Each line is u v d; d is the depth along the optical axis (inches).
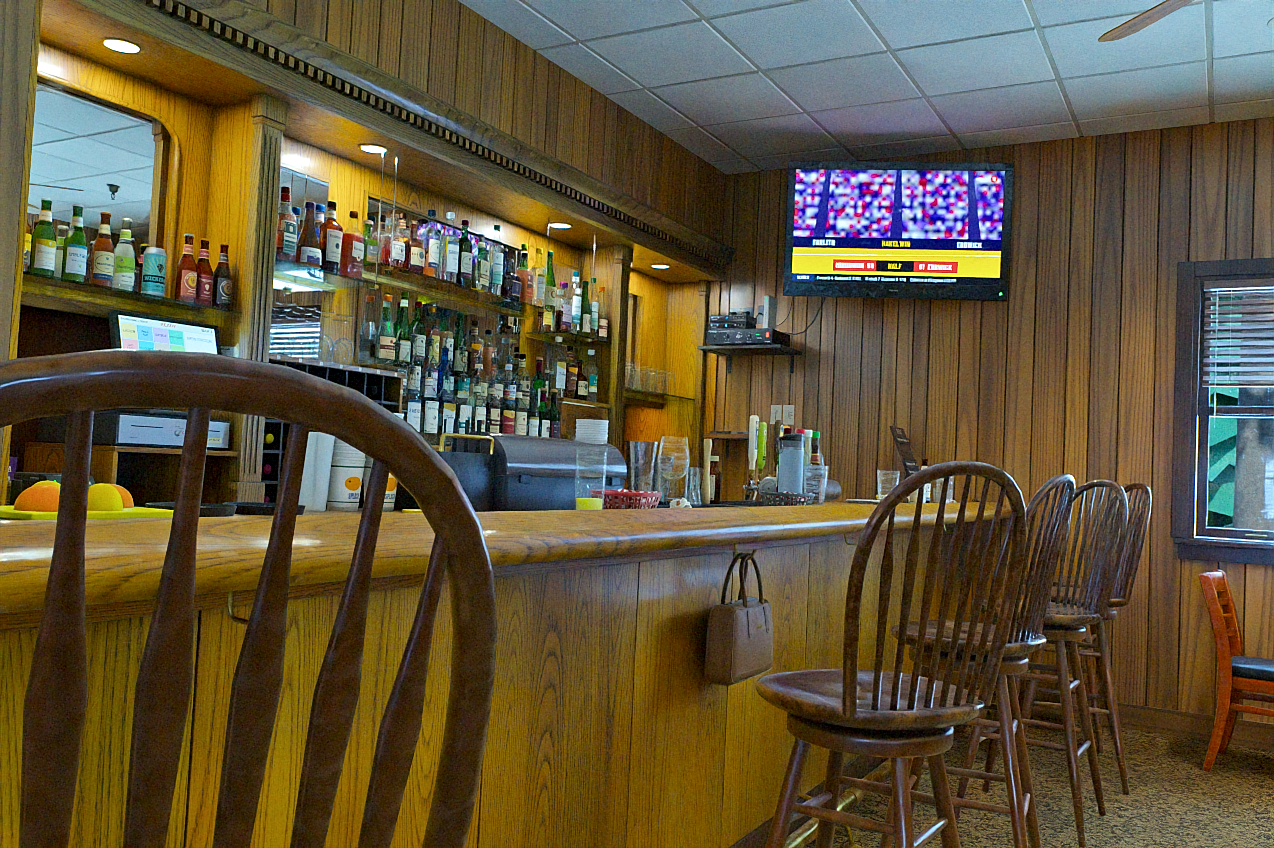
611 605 96.09
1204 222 206.93
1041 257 221.53
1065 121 211.13
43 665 19.06
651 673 103.10
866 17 168.03
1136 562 166.58
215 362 19.59
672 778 107.52
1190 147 208.98
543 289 200.49
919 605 193.63
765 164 249.27
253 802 22.04
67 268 119.19
